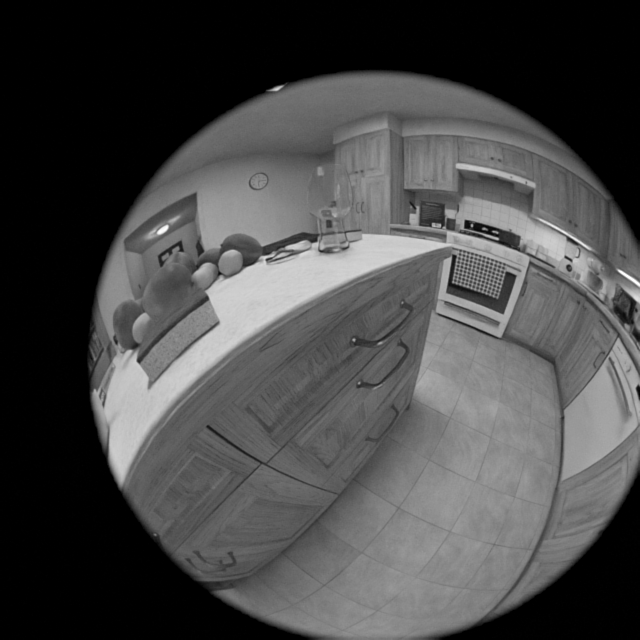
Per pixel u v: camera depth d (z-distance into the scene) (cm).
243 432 15.9
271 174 129.7
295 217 209.7
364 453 64.6
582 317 77.7
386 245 34.6
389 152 92.6
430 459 83.6
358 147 97.3
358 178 128.7
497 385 116.8
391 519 61.3
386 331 37.0
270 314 12.8
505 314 135.0
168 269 10.5
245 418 15.8
